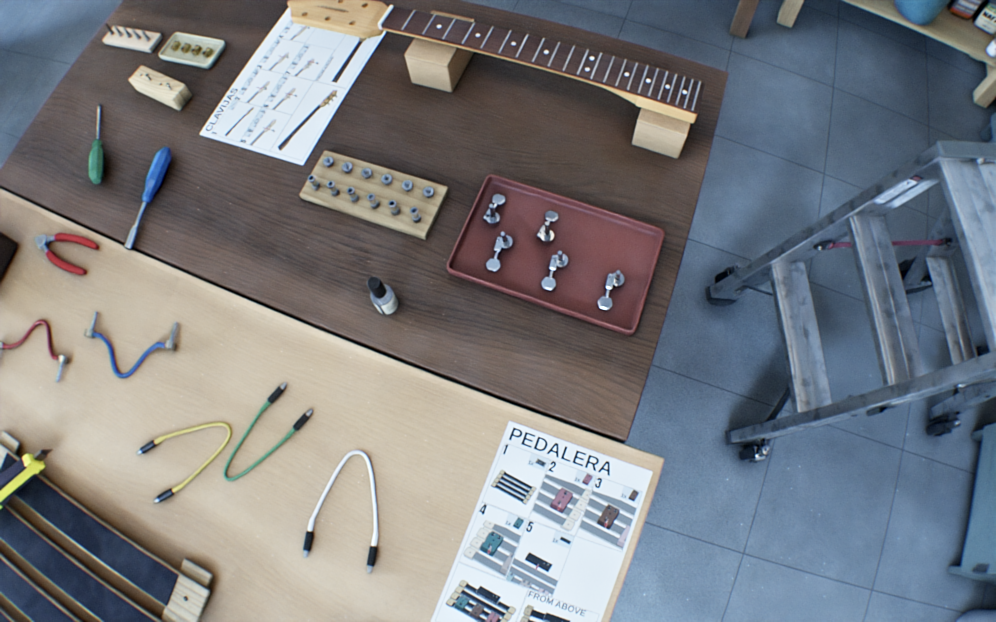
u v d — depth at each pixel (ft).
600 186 2.659
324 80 2.953
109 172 2.831
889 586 4.341
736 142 5.992
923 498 4.594
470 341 2.423
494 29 2.667
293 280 2.551
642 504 2.164
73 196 2.791
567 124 2.788
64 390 2.398
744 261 5.502
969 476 4.623
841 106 6.149
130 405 2.366
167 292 2.557
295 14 2.820
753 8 6.073
